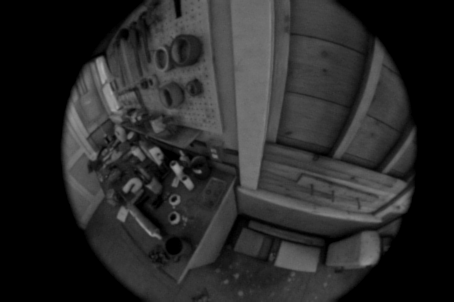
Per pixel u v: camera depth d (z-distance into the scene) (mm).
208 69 310
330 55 211
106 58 379
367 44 121
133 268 643
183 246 322
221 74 331
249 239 1055
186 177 576
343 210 522
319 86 288
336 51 194
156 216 474
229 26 217
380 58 107
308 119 375
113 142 1005
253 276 786
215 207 528
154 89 451
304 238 955
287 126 430
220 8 179
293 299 521
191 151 718
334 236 868
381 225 452
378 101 202
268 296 599
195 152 715
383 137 250
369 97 195
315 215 681
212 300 573
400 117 164
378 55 106
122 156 795
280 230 1058
